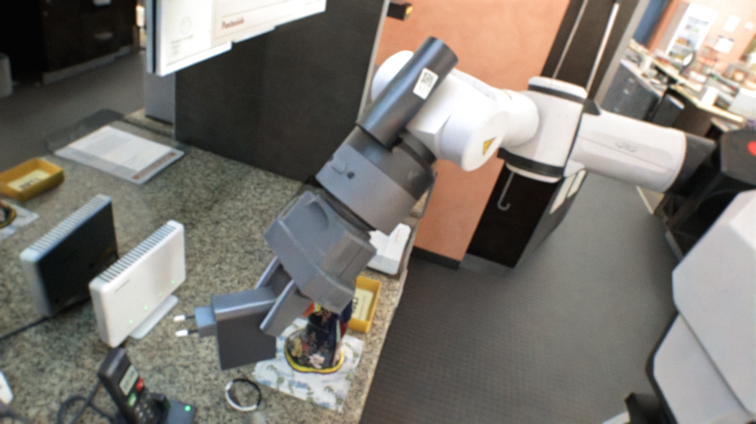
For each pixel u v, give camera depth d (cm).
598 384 201.2
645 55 614.5
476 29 184.3
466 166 38.6
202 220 108.9
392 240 119.3
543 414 181.1
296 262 38.8
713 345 43.3
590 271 279.7
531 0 173.1
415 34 191.4
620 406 192.6
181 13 73.5
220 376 75.6
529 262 272.3
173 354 76.7
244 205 117.9
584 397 193.0
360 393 79.6
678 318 50.2
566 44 176.3
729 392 41.2
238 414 70.7
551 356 210.3
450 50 34.9
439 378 186.0
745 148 52.5
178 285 87.7
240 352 41.9
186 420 66.2
